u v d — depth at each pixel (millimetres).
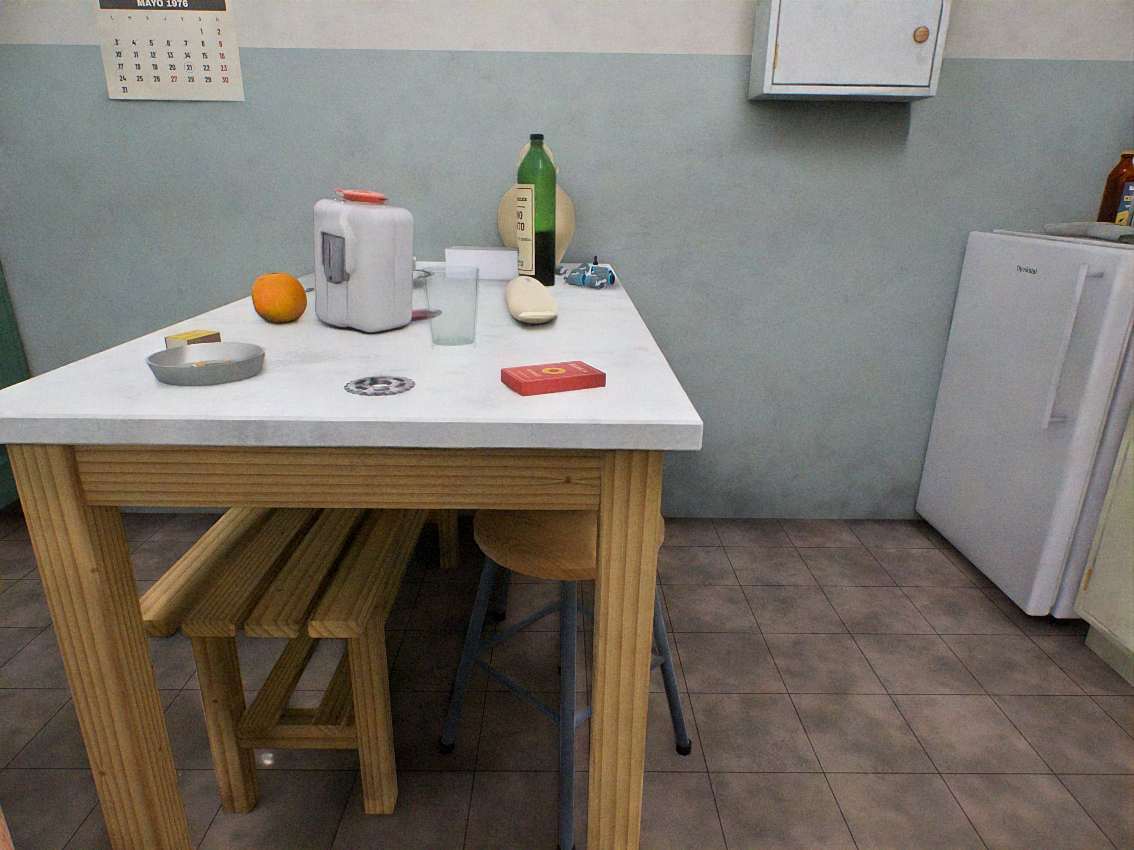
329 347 915
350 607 906
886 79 1627
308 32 1713
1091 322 1421
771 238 1878
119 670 778
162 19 1697
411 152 1803
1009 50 1735
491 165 1814
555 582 1793
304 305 1061
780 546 1985
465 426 653
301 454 701
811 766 1238
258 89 1753
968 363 1845
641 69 1743
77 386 734
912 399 2028
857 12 1582
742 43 1726
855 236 1878
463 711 1355
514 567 1000
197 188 1829
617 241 1878
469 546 1963
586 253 1888
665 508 2138
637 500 711
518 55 1731
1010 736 1311
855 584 1802
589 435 656
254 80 1746
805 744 1286
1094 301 1414
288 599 922
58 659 1484
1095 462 1491
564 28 1713
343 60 1733
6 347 1888
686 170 1821
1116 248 1373
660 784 1197
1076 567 1562
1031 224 1870
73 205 1841
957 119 1785
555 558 990
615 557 733
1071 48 1734
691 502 2131
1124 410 1442
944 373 1960
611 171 1821
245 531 1096
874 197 1845
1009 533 1672
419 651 1525
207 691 1051
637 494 709
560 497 719
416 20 1706
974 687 1438
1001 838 1106
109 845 1075
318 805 1148
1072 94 1767
